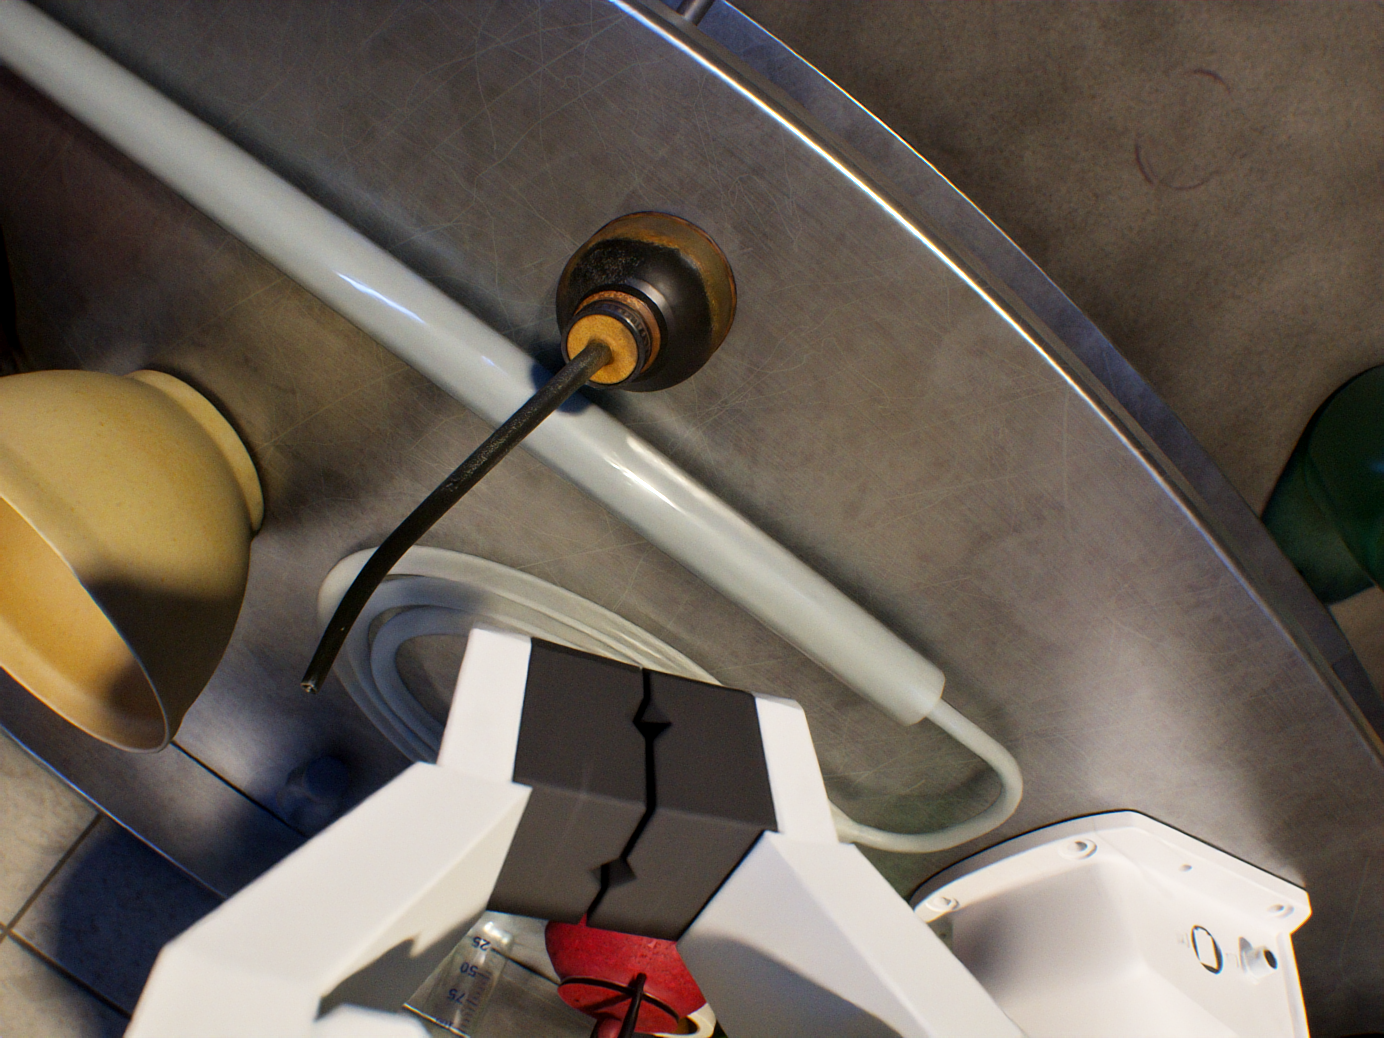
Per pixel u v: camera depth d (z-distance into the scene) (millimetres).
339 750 417
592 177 184
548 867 51
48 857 425
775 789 53
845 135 693
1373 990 313
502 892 53
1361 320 780
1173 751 245
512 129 181
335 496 284
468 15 164
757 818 50
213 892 467
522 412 128
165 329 256
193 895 476
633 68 164
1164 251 832
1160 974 238
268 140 198
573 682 56
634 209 187
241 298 238
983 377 188
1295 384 865
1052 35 726
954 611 236
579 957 387
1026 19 725
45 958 386
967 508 212
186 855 469
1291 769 234
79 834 448
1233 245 795
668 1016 376
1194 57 683
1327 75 633
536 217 195
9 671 263
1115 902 260
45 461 185
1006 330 178
